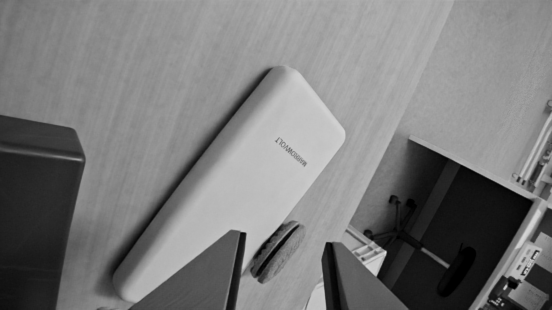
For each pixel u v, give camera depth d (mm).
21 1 91
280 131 167
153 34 124
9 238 91
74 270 143
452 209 2335
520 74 2778
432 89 1821
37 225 96
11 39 93
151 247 150
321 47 182
